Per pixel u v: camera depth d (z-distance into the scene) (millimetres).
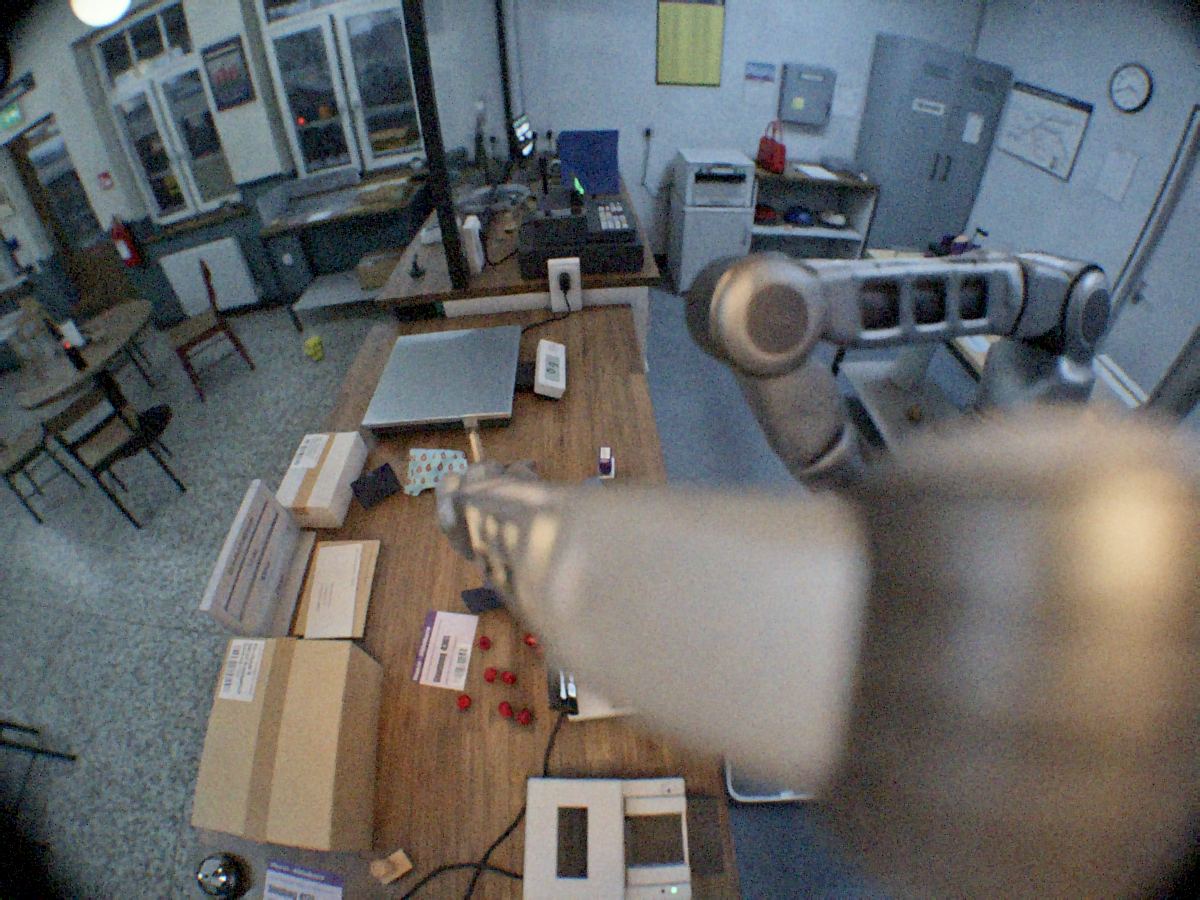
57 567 1647
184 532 1901
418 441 1182
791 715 98
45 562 1654
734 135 2984
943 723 63
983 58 2348
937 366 2807
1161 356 1656
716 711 113
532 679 772
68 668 1286
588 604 157
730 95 2774
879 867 63
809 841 1115
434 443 1177
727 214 2904
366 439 1189
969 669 61
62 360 1836
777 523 113
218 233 2959
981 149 2582
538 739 696
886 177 2784
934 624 69
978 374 1404
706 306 402
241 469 2216
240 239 3042
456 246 1429
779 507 116
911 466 85
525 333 1517
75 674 1277
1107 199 1764
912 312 411
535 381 1269
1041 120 2054
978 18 2216
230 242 2950
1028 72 2022
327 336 3119
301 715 574
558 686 668
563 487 313
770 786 1048
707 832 521
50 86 1679
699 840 514
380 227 3217
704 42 2498
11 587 1495
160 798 1035
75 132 2007
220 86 2190
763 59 2589
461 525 440
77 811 881
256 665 620
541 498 289
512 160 2725
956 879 51
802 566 104
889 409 2181
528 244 1544
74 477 1988
